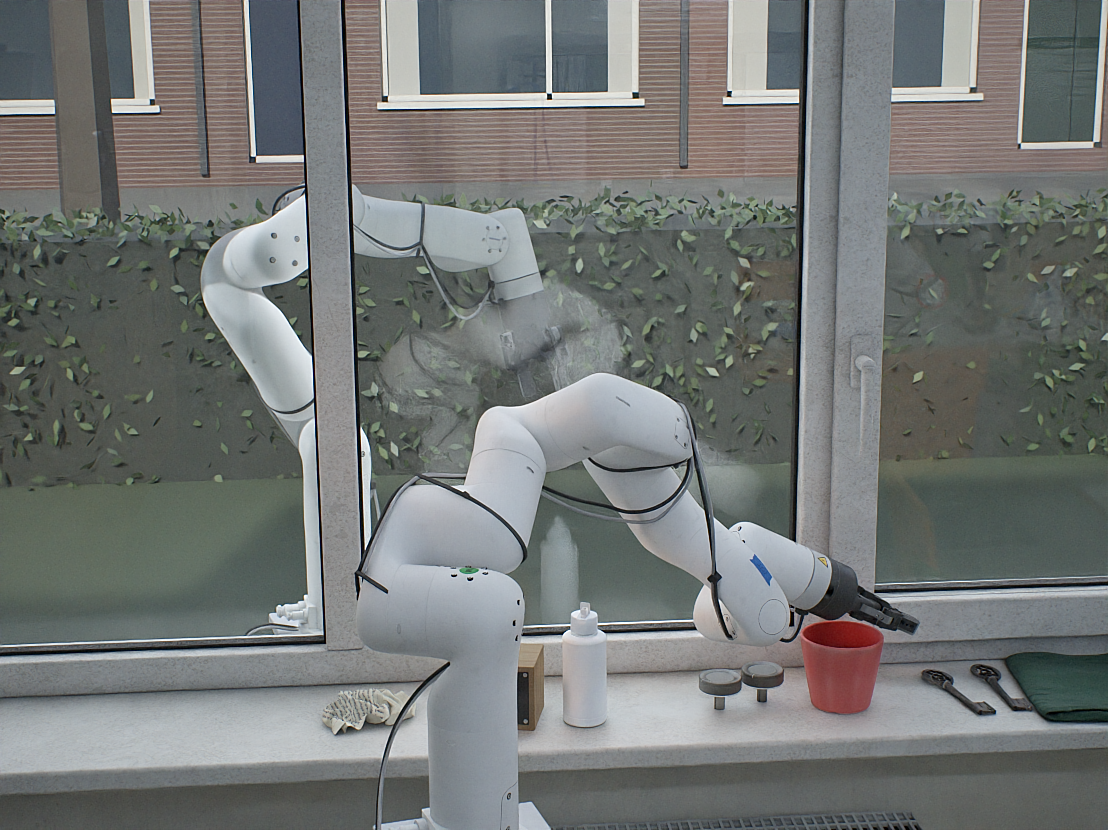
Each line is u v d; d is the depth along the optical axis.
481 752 1.817
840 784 2.410
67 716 2.305
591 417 1.959
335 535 2.350
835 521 2.377
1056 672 2.369
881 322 2.319
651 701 2.332
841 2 2.241
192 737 2.234
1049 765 2.428
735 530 2.197
